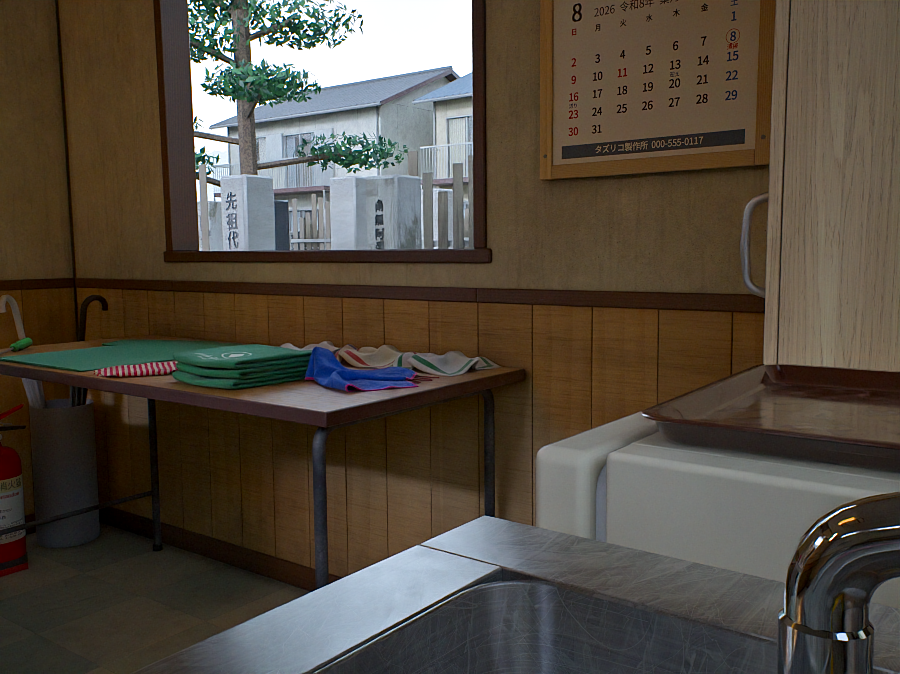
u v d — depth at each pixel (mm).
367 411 1571
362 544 2384
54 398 3129
